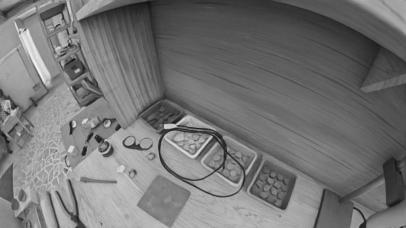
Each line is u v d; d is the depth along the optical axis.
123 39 0.337
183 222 0.287
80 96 1.810
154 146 0.445
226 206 0.315
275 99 0.299
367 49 0.113
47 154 1.256
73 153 0.723
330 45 0.159
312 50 0.187
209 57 0.346
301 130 0.294
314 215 0.261
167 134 0.441
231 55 0.304
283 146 0.360
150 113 0.535
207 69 0.375
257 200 0.312
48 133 1.523
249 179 0.365
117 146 0.439
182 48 0.381
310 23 0.162
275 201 0.302
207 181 0.366
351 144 0.210
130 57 0.386
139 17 0.338
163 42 0.411
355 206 0.235
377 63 0.102
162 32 0.386
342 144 0.229
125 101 0.445
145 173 0.378
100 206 0.290
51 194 0.272
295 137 0.317
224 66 0.335
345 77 0.167
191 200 0.328
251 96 0.338
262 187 0.341
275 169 0.369
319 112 0.240
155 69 0.493
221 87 0.383
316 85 0.217
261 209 0.302
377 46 0.095
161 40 0.411
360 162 0.204
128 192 0.332
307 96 0.242
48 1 0.724
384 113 0.127
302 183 0.337
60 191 0.290
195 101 0.496
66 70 1.435
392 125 0.117
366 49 0.114
